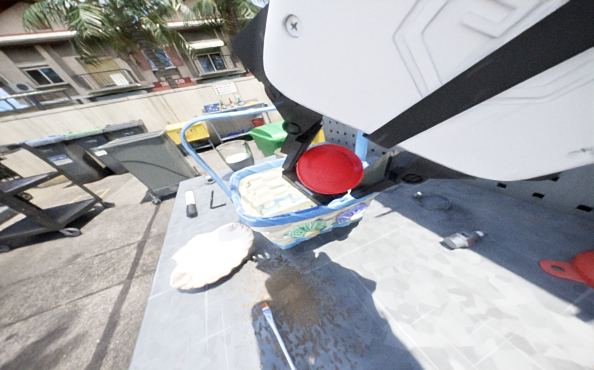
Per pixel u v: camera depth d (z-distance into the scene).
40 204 2.750
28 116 3.009
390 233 0.260
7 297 1.229
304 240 0.276
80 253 1.523
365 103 0.055
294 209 0.337
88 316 1.010
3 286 1.328
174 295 0.231
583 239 0.207
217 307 0.209
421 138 0.058
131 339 0.868
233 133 4.076
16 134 3.064
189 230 0.346
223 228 0.304
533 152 0.051
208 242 0.290
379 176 0.106
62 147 2.900
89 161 3.262
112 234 1.695
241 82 3.912
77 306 1.078
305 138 0.101
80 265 1.389
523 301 0.166
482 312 0.164
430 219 0.270
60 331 0.962
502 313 0.162
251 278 0.234
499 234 0.230
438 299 0.179
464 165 0.062
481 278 0.189
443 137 0.055
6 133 3.017
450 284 0.189
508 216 0.252
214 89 3.789
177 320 0.203
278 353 0.163
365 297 0.192
